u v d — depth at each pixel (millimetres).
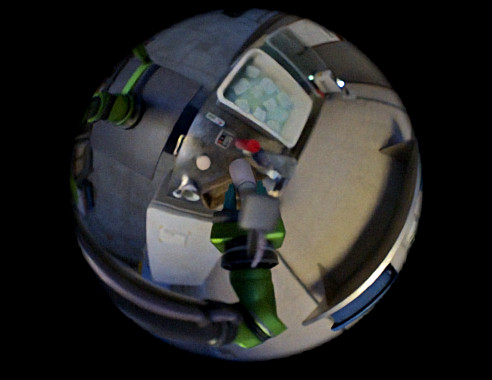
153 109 320
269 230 67
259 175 659
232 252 104
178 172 511
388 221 192
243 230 132
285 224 640
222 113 480
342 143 460
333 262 339
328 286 242
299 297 366
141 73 164
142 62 120
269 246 117
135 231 1235
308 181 601
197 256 799
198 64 772
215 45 677
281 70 326
